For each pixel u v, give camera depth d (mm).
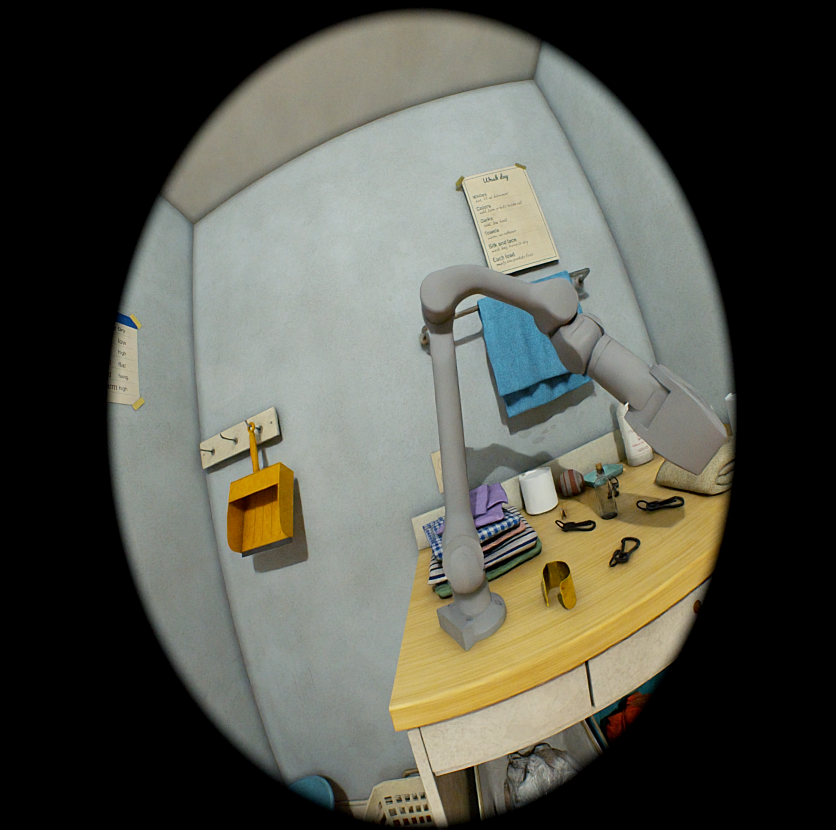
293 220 992
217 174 918
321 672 823
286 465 898
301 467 894
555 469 796
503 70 938
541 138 952
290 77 743
